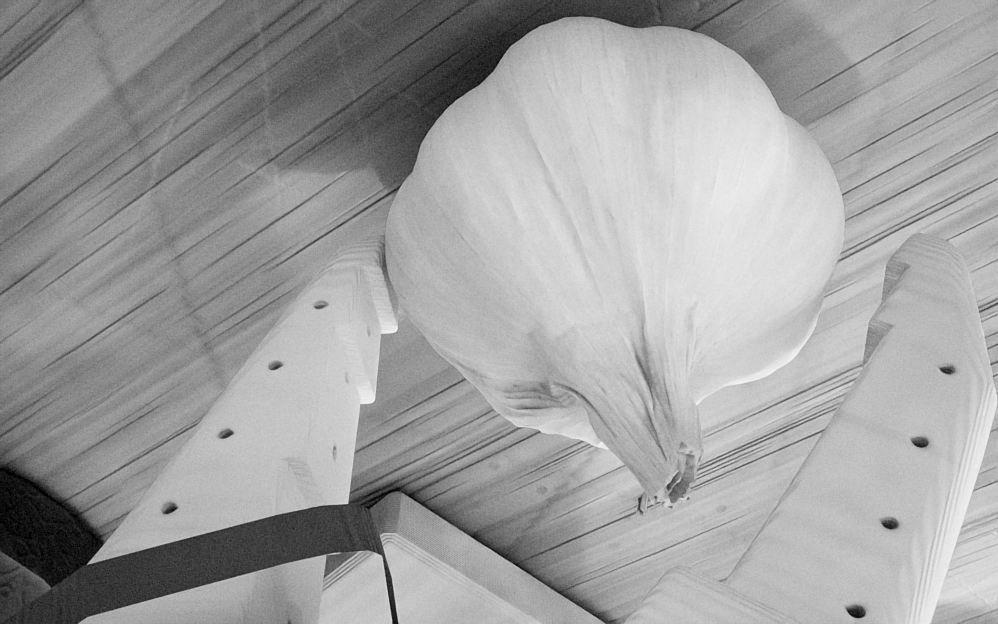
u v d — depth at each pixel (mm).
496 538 201
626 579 205
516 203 118
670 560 201
